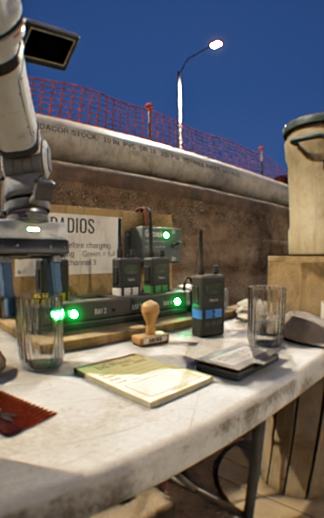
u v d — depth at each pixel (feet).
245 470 3.842
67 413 1.009
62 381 1.296
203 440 0.941
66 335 1.855
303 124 3.306
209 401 1.123
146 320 1.914
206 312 2.058
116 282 2.371
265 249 8.805
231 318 2.692
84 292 2.803
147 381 1.269
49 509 0.599
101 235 2.916
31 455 0.740
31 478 0.642
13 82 1.042
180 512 3.222
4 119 1.183
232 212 7.755
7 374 1.325
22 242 1.469
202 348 1.823
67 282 2.076
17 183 1.490
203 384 1.275
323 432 3.054
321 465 3.048
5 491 0.581
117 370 1.394
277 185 11.279
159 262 2.596
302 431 3.164
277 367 1.451
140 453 0.801
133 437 0.876
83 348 1.808
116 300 2.205
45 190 1.337
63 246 1.606
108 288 2.966
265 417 1.193
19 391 1.156
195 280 2.093
